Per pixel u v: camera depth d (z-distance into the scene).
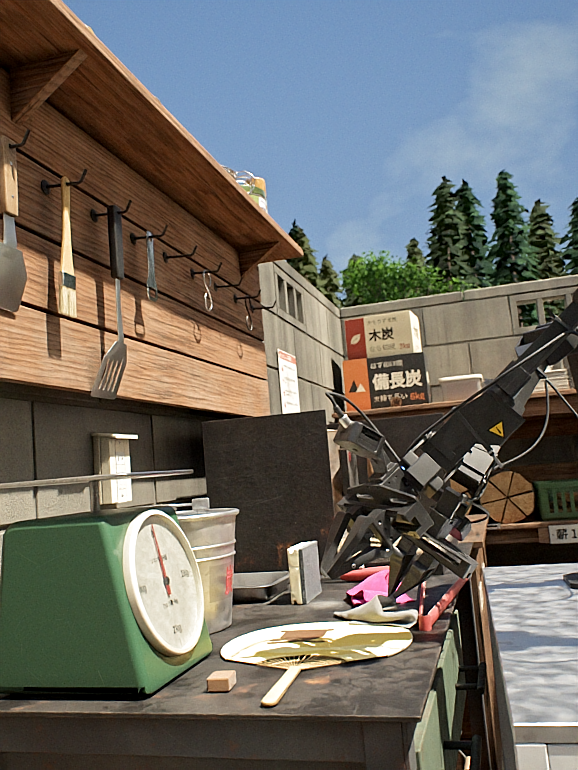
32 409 1.120
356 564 0.812
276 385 2.394
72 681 0.761
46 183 1.076
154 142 1.287
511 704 0.652
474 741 0.863
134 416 1.428
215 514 1.031
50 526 0.786
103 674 0.752
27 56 1.002
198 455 1.710
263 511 1.493
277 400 2.386
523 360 0.813
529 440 3.277
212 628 1.026
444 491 1.026
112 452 1.263
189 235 1.604
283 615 1.118
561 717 0.610
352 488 0.905
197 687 0.770
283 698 0.709
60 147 1.132
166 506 0.923
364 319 3.221
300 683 0.754
